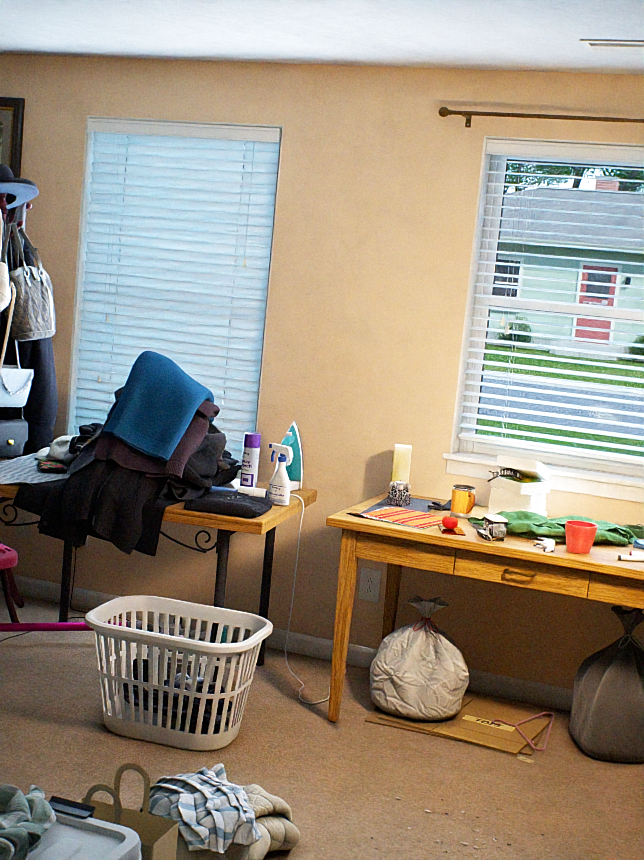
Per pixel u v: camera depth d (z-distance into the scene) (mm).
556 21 3830
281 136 5151
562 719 4807
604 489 4781
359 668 5193
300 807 3808
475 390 5032
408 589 5121
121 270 5522
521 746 4445
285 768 4092
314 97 5081
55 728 4247
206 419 4637
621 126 4652
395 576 5006
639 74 4606
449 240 4929
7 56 5590
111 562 5626
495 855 3610
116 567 5619
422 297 4990
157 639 4067
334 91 5047
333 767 4137
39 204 5598
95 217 5544
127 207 5476
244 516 4372
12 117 5579
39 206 5599
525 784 4146
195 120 5283
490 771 4228
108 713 4244
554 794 4086
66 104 5502
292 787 3948
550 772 4269
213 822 3213
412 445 5060
